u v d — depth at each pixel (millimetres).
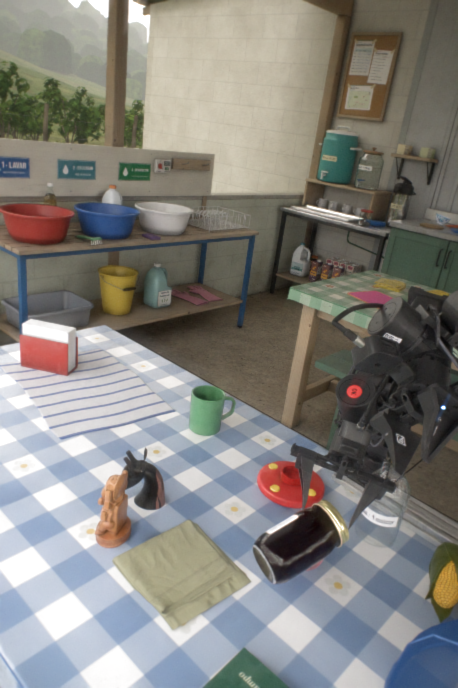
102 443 1189
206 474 1133
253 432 1311
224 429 1307
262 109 5394
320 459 871
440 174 4340
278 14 5050
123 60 3208
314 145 4964
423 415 643
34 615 778
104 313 3409
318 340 4069
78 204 3101
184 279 4247
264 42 5217
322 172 4651
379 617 851
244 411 1401
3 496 996
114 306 3375
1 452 1115
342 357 2650
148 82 6431
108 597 821
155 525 975
